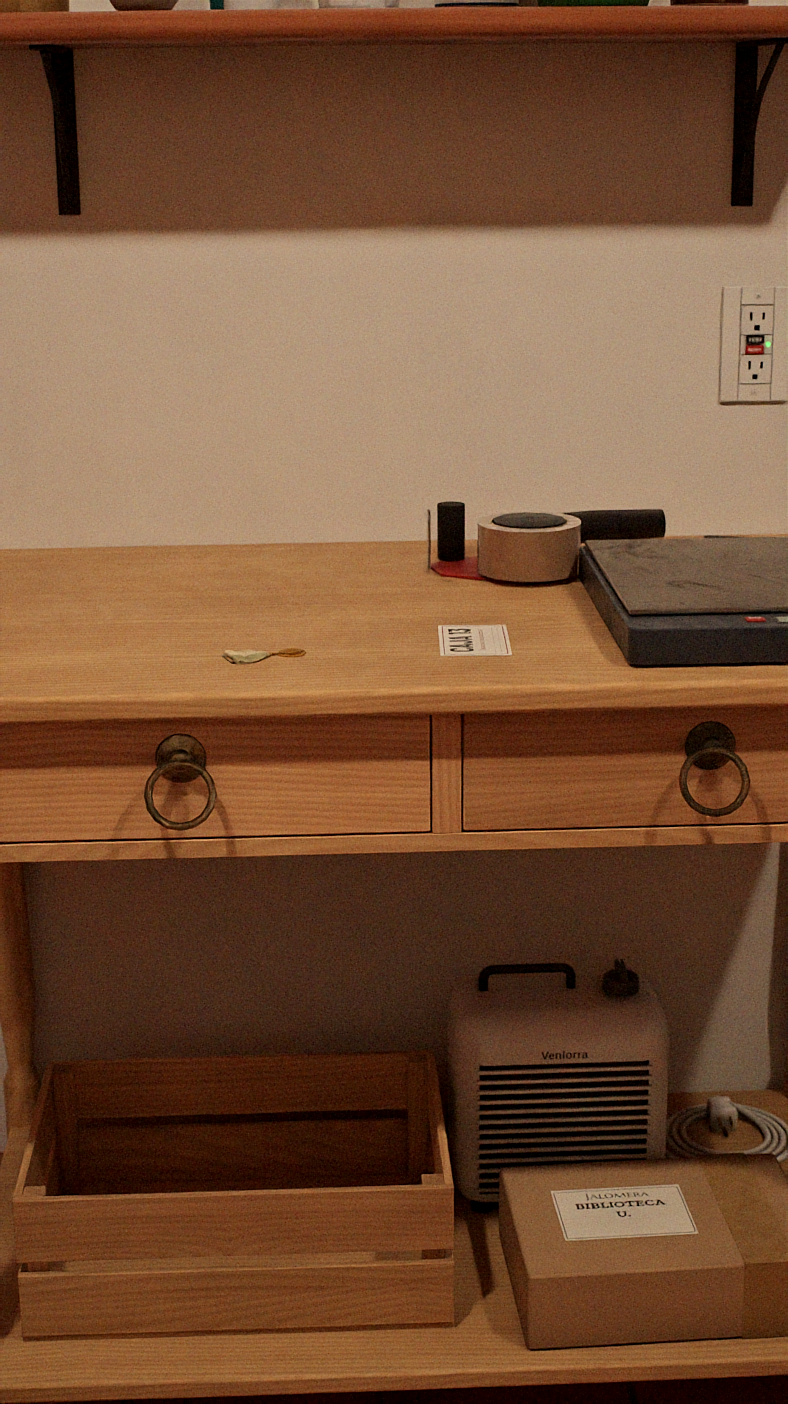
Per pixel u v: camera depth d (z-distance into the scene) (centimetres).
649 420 212.0
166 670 166.5
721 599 171.2
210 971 227.6
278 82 200.6
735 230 206.8
